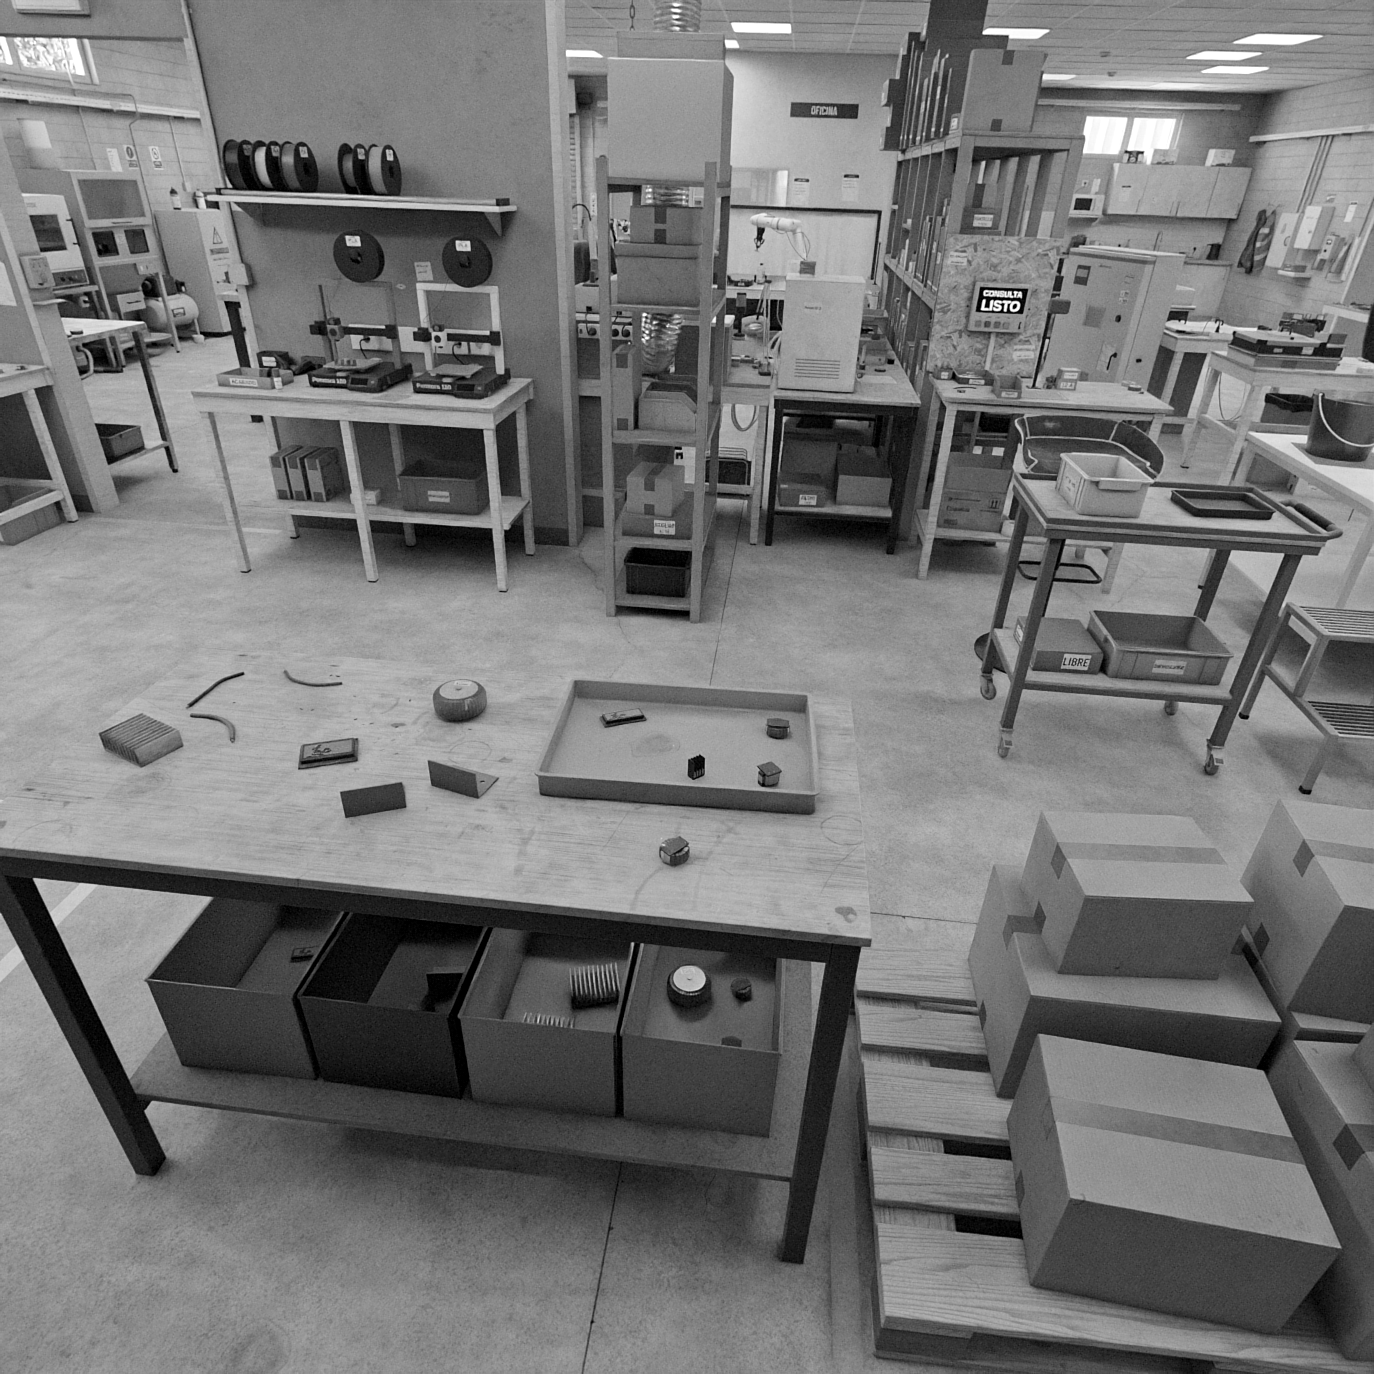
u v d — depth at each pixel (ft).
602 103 43.052
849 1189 5.597
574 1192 5.528
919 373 15.167
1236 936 5.122
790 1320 4.944
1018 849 8.544
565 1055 5.016
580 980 5.997
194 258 30.679
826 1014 4.068
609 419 11.295
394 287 13.285
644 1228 5.352
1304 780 9.469
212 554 14.327
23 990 6.732
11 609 12.365
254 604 12.753
